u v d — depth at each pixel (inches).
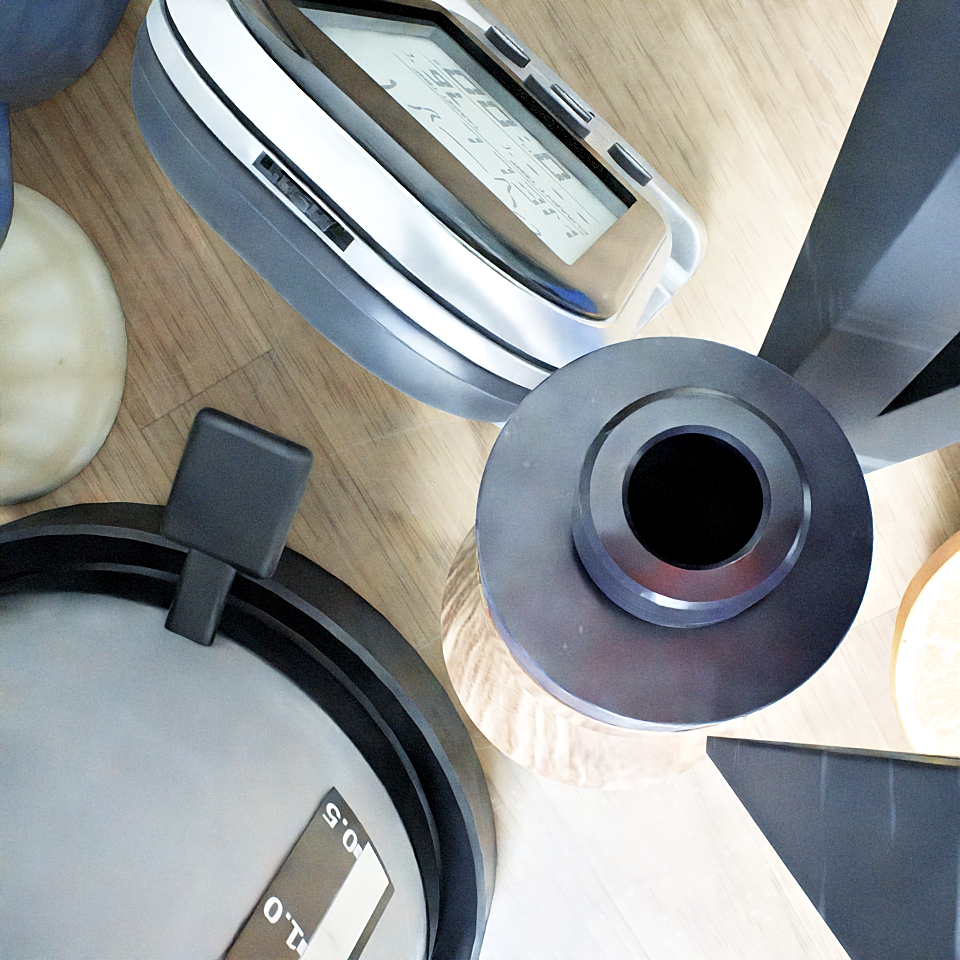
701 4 8.84
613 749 4.30
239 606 10.08
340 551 10.43
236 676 8.94
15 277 9.42
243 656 9.26
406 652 10.28
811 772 2.90
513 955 11.26
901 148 2.69
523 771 10.72
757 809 3.26
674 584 2.50
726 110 9.02
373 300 4.09
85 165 9.87
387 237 3.98
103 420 10.24
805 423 2.89
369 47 5.80
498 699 4.41
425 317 4.10
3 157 8.99
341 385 10.04
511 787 10.78
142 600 9.40
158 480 10.51
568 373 2.93
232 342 10.09
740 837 10.59
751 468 2.60
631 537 2.53
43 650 8.40
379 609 10.51
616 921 11.00
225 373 10.17
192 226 9.88
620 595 2.59
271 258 4.18
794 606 2.76
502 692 4.37
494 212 4.38
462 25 7.26
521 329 4.24
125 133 9.75
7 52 8.13
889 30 2.79
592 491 2.56
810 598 2.77
